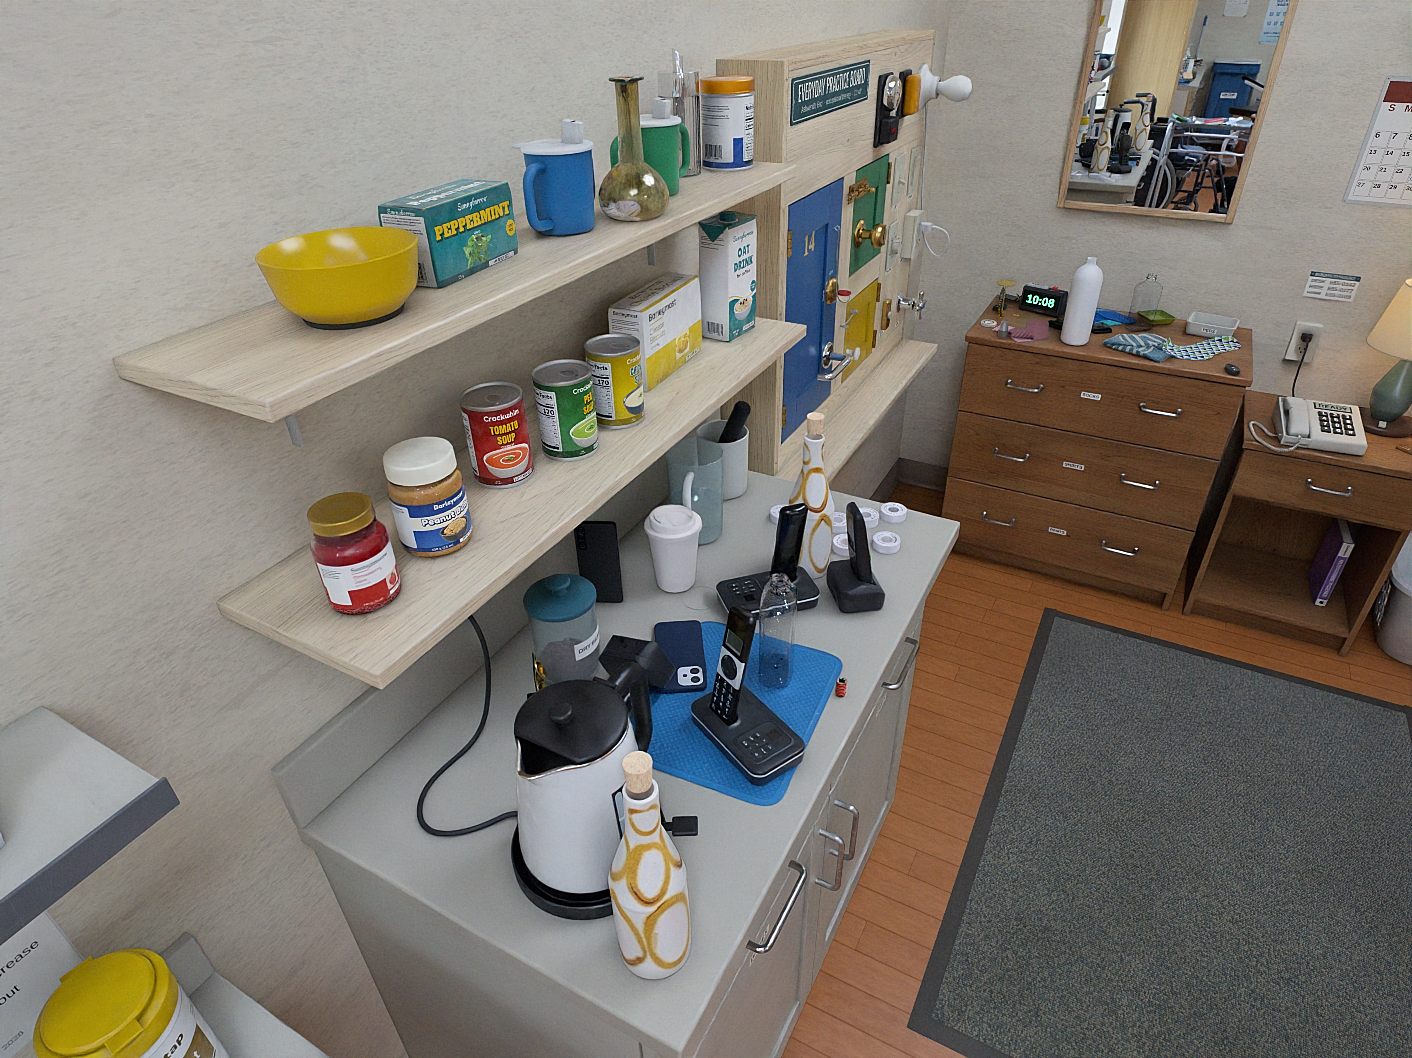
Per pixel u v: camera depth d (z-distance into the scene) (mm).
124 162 682
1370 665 2473
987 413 2654
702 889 938
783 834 996
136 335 724
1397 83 2136
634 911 789
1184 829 2016
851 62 1637
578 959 874
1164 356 2361
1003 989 1710
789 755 1056
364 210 898
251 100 761
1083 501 2643
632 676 943
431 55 923
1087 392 2472
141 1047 718
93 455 718
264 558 895
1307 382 2574
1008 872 1934
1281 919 1816
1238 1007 1663
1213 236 2507
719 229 1325
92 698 768
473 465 1028
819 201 1669
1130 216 2588
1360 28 2123
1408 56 2105
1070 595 2790
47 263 652
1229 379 2265
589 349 1123
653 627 1320
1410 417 2427
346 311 727
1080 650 2558
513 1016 1008
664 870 781
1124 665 2498
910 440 3340
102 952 837
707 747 1110
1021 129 2616
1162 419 2406
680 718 1155
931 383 3179
